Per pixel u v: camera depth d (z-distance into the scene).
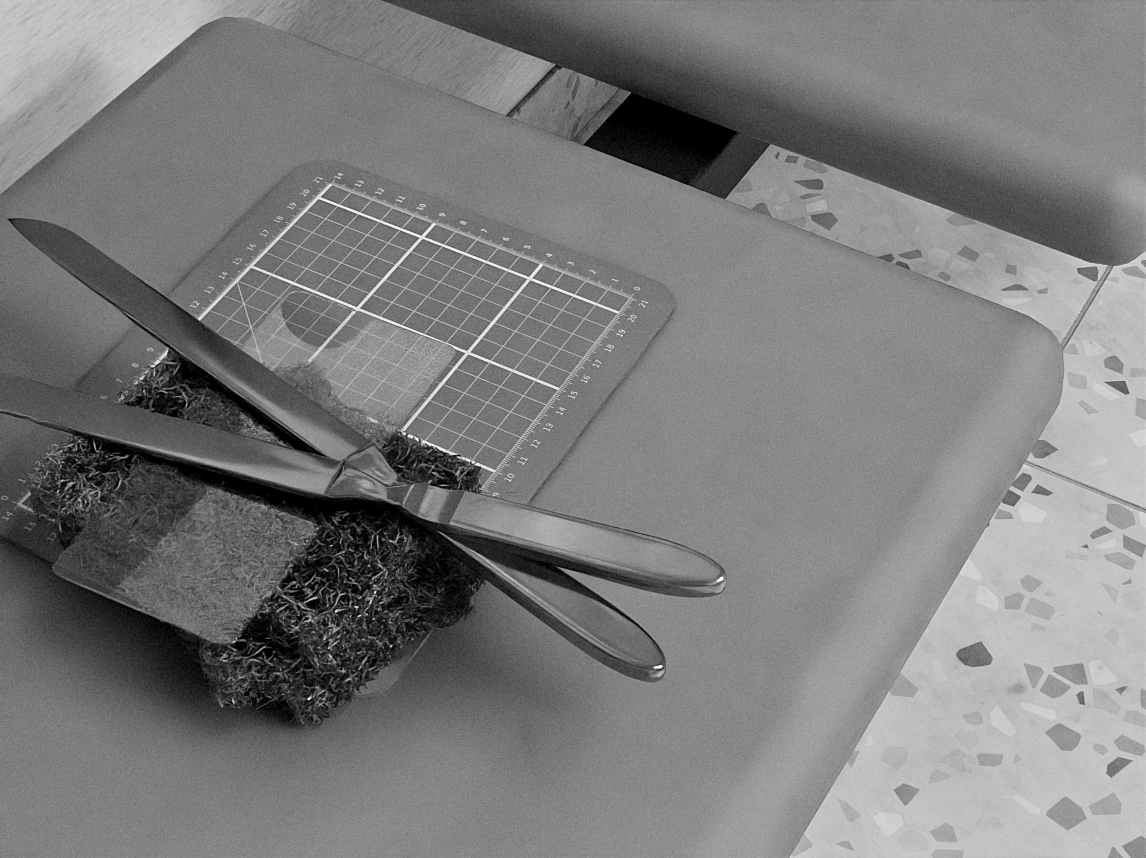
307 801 0.732
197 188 0.946
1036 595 1.390
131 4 1.119
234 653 0.727
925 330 0.901
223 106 0.985
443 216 0.935
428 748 0.748
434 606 0.749
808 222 1.631
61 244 0.831
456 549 0.733
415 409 0.856
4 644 0.772
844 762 0.786
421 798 0.734
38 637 0.775
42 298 0.895
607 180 0.960
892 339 0.897
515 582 0.722
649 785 0.741
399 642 0.772
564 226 0.937
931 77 1.020
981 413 0.872
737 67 1.037
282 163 0.959
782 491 0.836
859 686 0.785
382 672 0.767
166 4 1.147
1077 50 1.039
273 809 0.729
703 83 1.048
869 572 0.811
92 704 0.756
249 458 0.754
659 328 0.893
